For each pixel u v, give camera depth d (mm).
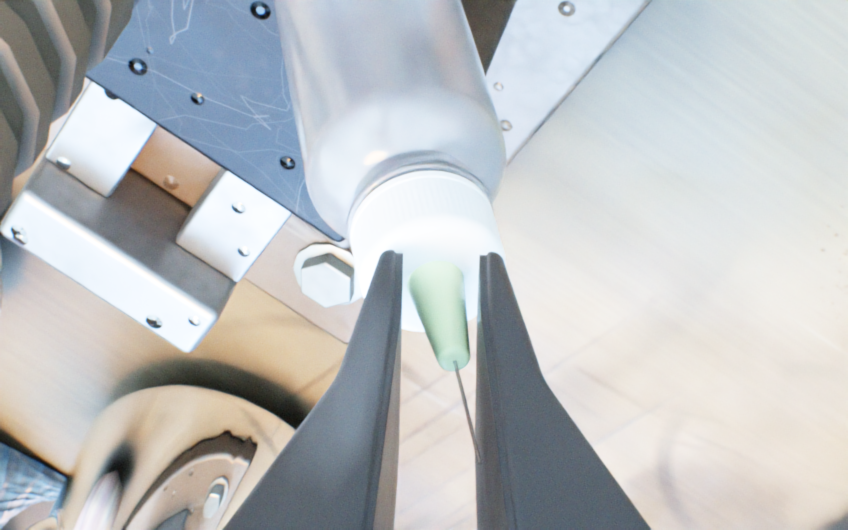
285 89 373
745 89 420
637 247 453
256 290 492
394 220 278
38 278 509
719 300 456
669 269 455
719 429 480
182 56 374
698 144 432
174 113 383
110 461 487
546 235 458
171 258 416
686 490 496
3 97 163
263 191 389
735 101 422
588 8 407
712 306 458
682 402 478
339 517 230
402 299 282
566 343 476
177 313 415
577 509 232
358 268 282
